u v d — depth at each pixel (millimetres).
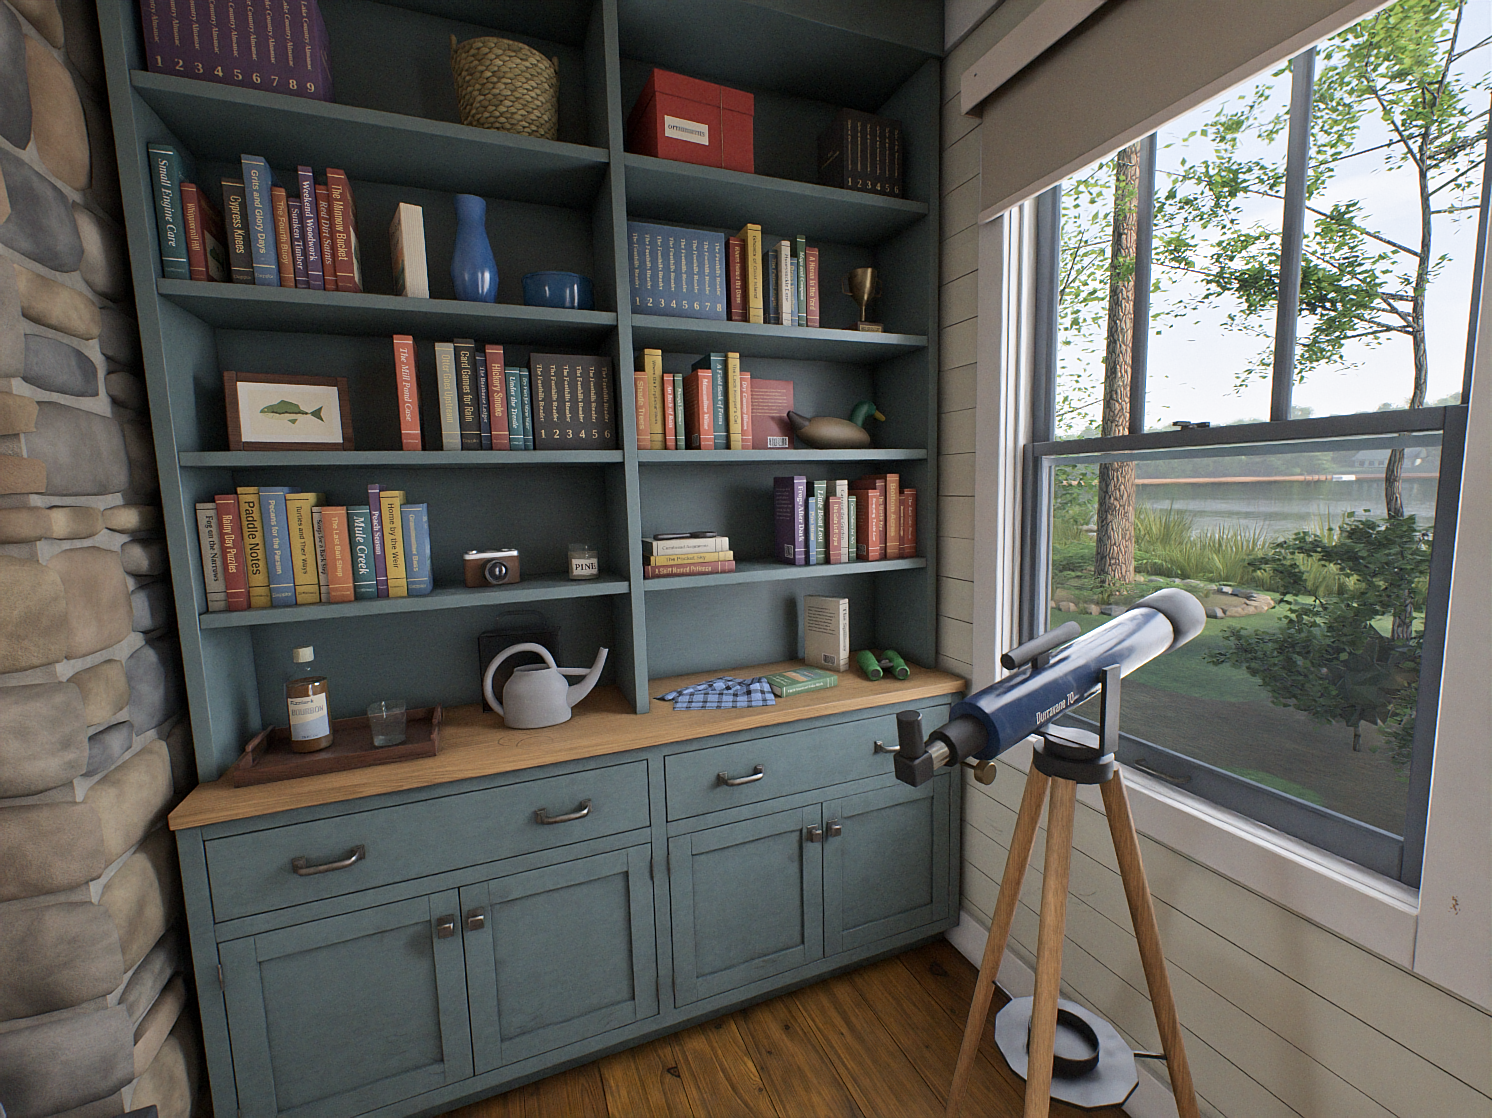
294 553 1369
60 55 1137
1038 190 1470
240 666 1471
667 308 1608
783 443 1883
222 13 1235
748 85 1870
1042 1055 896
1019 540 1714
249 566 1343
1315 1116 1126
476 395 1471
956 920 1952
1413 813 1011
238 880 1242
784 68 1798
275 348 1512
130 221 1180
